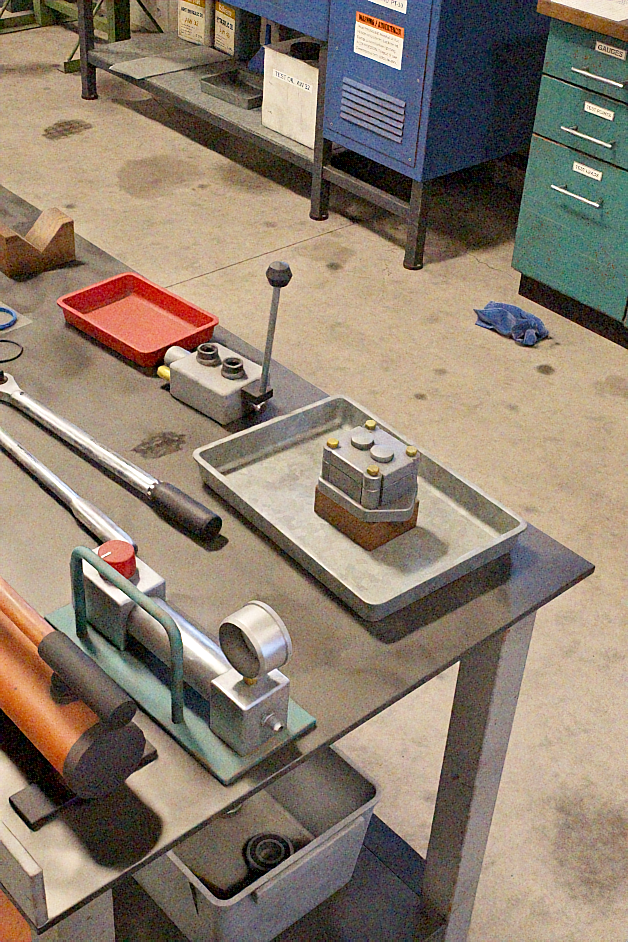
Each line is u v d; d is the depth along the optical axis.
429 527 1.512
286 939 1.791
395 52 3.665
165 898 1.774
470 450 3.177
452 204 4.412
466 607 1.403
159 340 1.835
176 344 1.786
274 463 1.601
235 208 4.281
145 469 1.580
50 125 4.799
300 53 4.111
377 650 1.339
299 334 3.606
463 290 3.886
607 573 2.813
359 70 3.803
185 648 1.235
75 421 1.657
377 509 1.438
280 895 1.712
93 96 5.046
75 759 1.086
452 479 1.544
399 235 4.181
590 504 3.020
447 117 3.727
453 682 2.509
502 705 1.586
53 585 1.393
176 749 1.212
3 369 1.752
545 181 3.581
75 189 4.332
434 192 4.488
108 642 1.314
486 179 4.611
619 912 2.095
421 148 3.733
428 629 1.370
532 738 2.399
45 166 4.479
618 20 3.190
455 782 1.683
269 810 1.970
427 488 1.576
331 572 1.377
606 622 2.680
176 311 1.885
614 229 3.461
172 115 4.957
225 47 4.958
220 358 1.708
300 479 1.576
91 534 1.469
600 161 3.415
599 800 2.286
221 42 4.972
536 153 3.569
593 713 2.461
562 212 3.575
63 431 1.602
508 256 4.099
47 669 1.151
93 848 1.114
